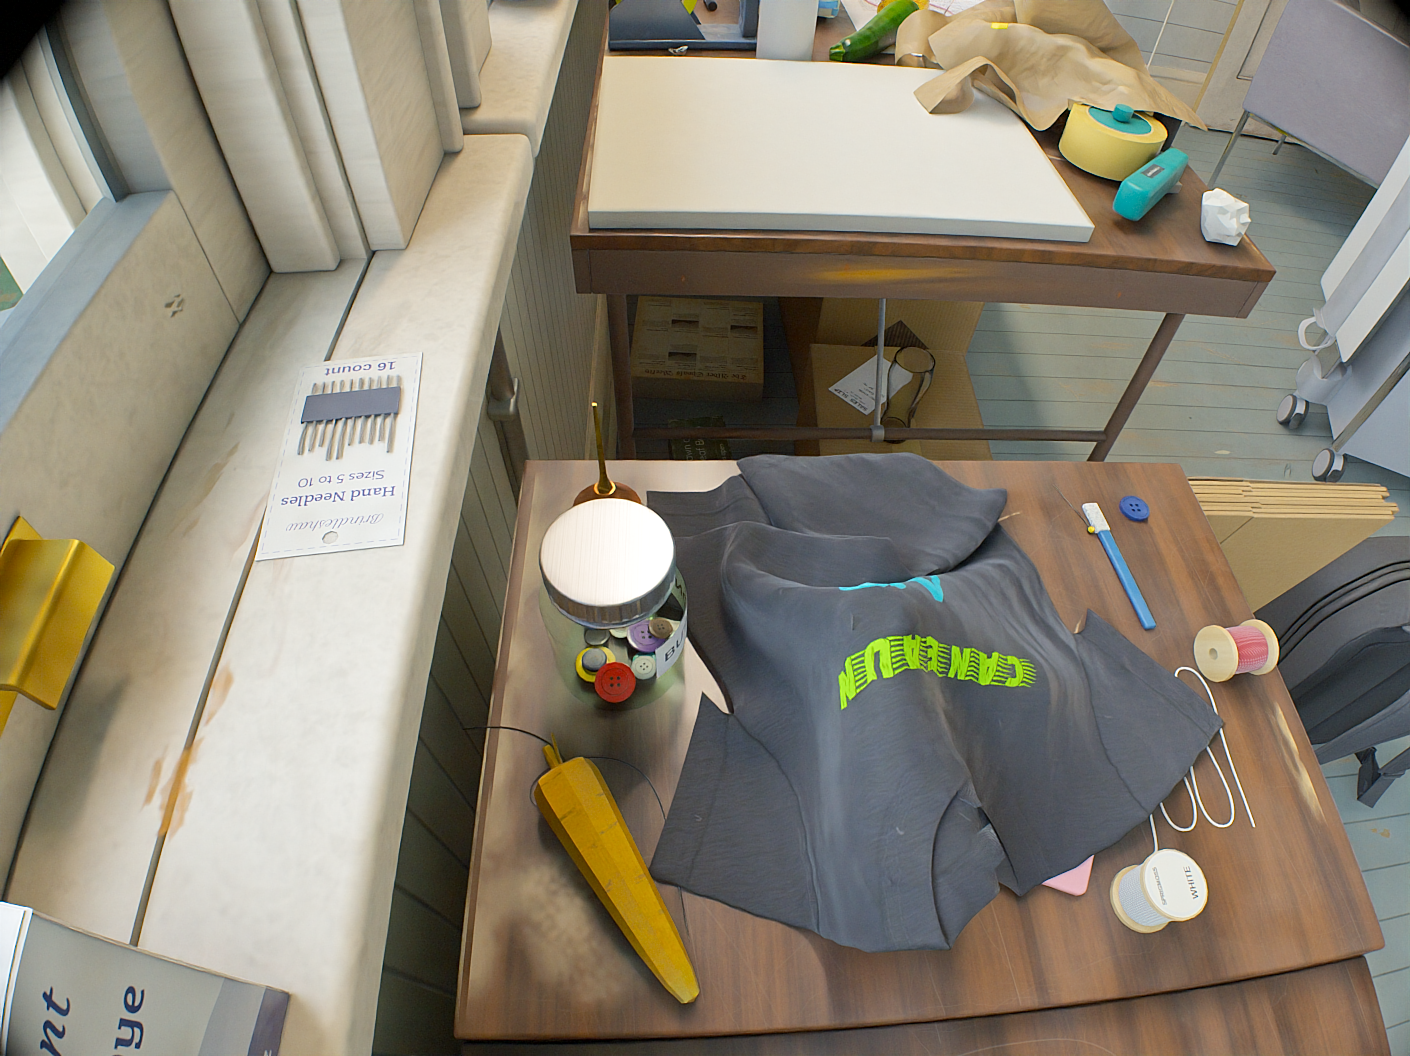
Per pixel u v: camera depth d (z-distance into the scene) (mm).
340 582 251
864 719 314
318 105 296
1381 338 1463
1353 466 1655
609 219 693
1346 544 630
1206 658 430
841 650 331
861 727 314
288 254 339
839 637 332
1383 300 1325
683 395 1627
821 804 345
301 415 294
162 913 187
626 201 697
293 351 317
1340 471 1550
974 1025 340
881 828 297
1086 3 791
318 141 308
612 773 384
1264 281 756
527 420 778
